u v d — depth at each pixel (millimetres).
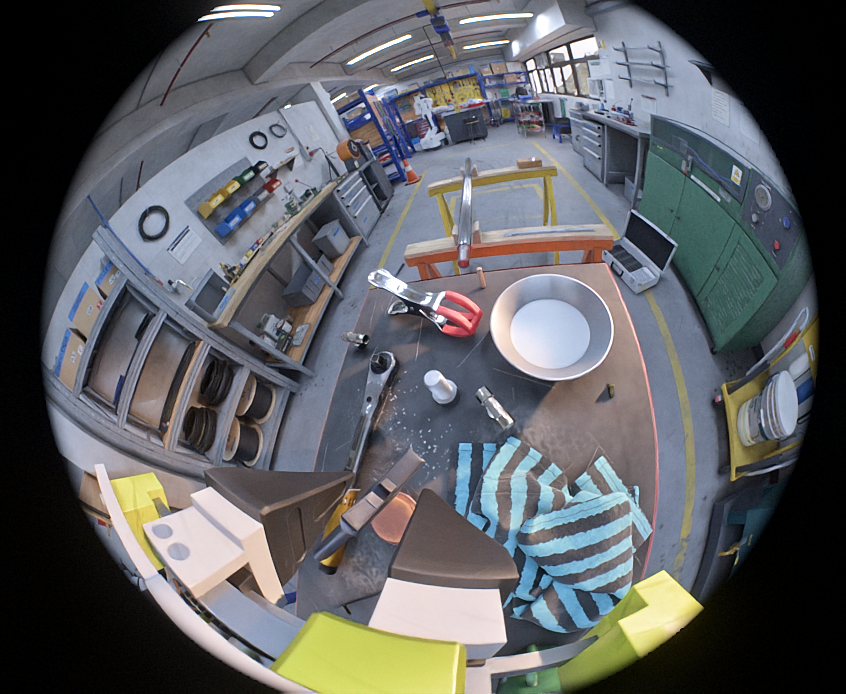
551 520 138
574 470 178
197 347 961
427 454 244
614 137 1349
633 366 204
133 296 651
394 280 315
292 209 1638
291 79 1443
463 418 254
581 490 156
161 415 787
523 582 113
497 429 233
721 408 516
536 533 132
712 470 394
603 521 111
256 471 52
